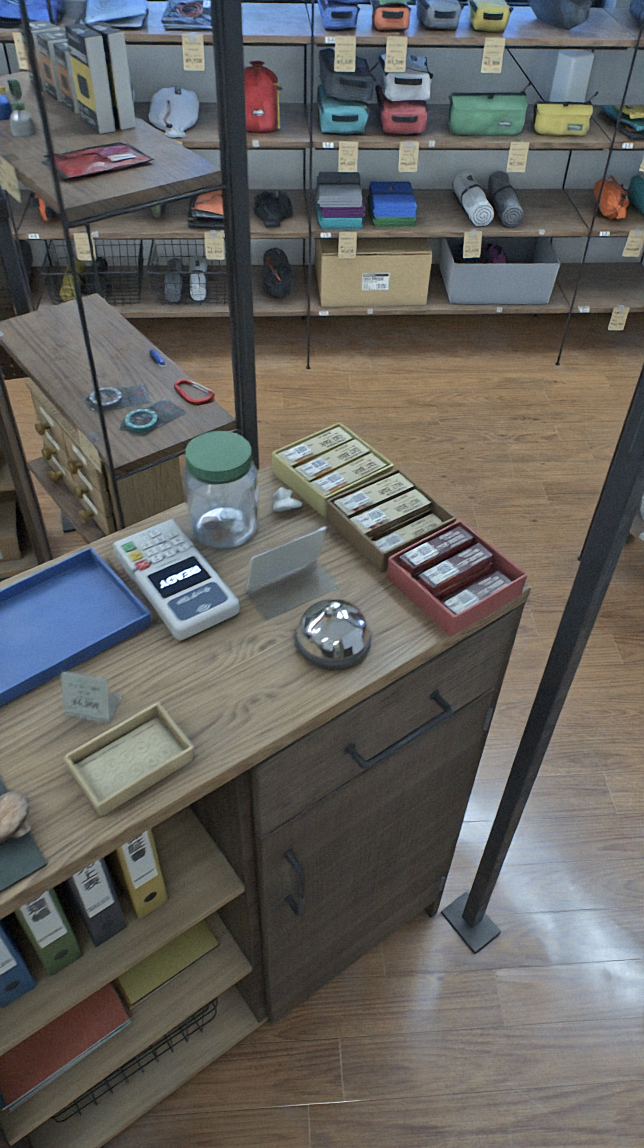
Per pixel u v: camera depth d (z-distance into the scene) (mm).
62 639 957
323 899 1252
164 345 3139
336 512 1077
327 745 957
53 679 922
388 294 2914
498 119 2561
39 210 2770
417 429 2827
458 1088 1500
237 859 1074
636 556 2439
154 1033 1238
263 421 2834
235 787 931
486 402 2944
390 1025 1568
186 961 1297
